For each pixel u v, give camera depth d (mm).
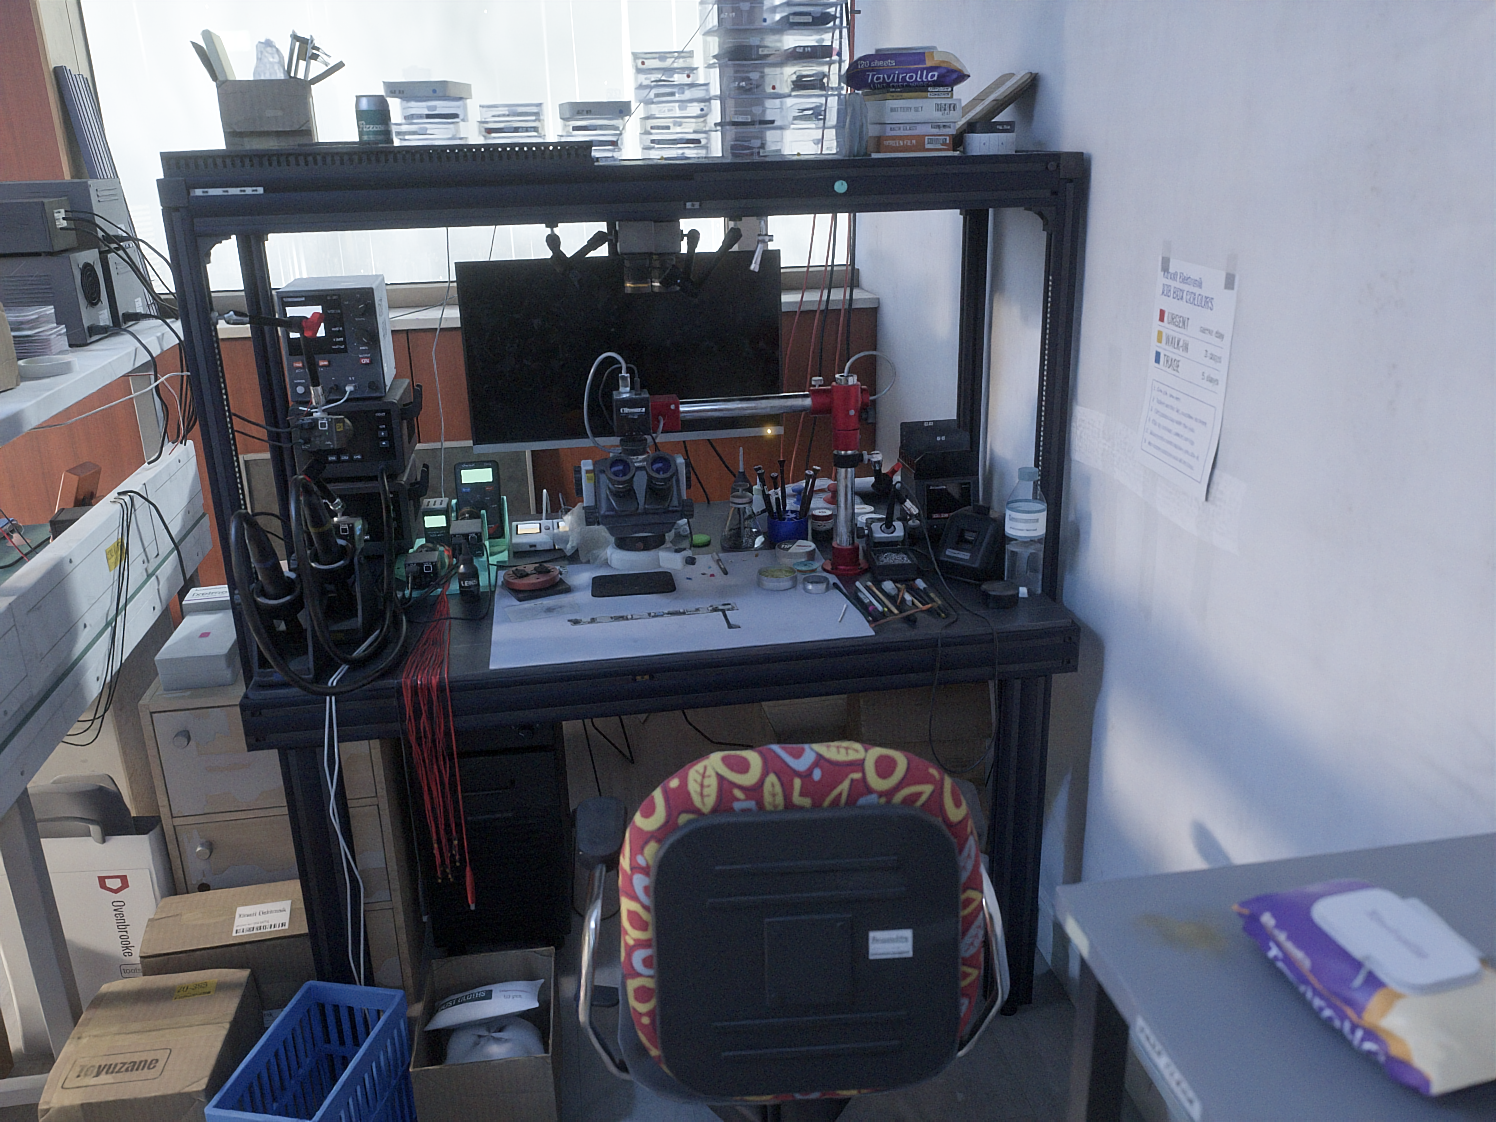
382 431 2219
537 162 1770
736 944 1250
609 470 1844
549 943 2390
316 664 1794
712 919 1242
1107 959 940
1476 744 1183
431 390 3080
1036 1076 2046
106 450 2996
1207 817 1707
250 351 2977
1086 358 1978
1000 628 1928
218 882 2111
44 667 1763
